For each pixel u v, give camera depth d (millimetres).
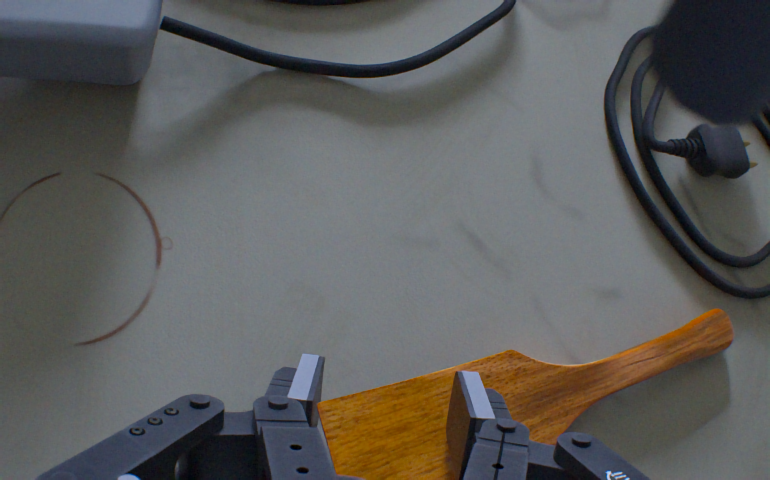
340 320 218
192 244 211
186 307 203
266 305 212
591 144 283
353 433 175
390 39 268
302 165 234
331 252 226
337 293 221
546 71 291
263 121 236
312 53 254
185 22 241
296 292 217
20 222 194
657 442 239
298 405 151
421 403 195
